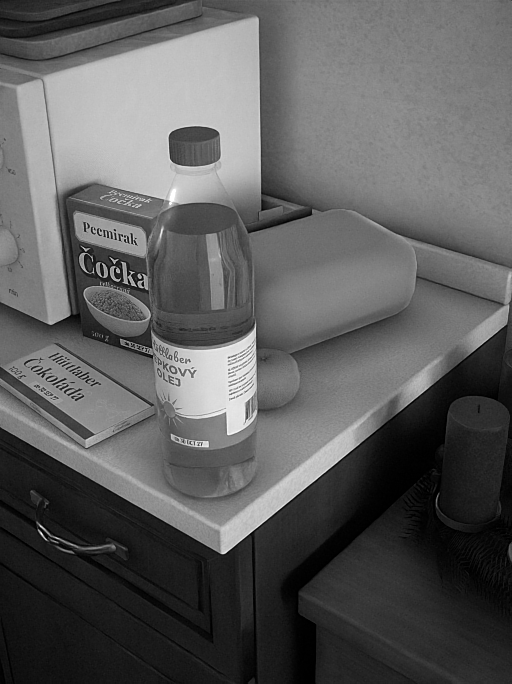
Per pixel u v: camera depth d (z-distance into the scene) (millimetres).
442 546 884
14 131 910
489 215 1062
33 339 1011
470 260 1063
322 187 1195
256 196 1198
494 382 1101
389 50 1060
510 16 958
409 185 1113
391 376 941
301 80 1151
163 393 751
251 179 1180
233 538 774
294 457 834
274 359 885
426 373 954
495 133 1019
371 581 848
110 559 942
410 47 1042
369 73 1087
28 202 941
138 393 922
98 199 935
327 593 836
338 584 845
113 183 1007
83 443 847
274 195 1250
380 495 961
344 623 815
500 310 1051
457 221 1091
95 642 1031
